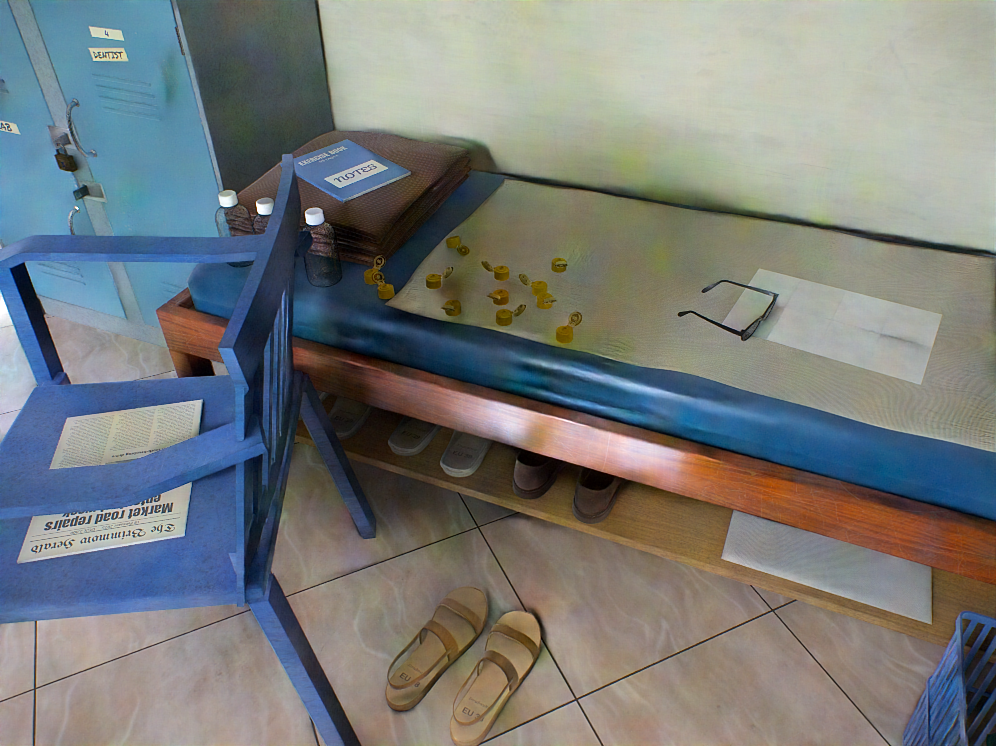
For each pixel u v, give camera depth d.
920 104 1.422
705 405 1.147
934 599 1.301
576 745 1.244
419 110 1.838
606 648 1.377
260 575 0.984
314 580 1.500
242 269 1.443
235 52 1.579
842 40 1.413
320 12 1.797
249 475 0.896
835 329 1.263
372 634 1.406
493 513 1.625
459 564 1.524
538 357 1.231
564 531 1.584
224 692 1.325
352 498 1.490
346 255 1.452
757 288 1.308
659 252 1.467
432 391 1.304
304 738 1.261
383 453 1.591
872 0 1.362
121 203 1.791
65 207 1.880
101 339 2.138
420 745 1.248
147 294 1.948
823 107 1.488
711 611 1.433
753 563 1.355
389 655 1.373
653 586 1.477
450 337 1.280
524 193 1.673
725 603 1.446
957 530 1.048
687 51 1.527
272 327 0.887
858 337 1.244
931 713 1.117
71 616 0.972
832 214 1.594
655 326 1.278
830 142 1.518
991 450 1.041
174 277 1.868
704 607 1.440
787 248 1.470
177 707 1.306
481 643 1.388
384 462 1.571
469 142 1.833
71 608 0.962
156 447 1.165
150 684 1.339
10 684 1.346
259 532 0.985
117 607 0.968
